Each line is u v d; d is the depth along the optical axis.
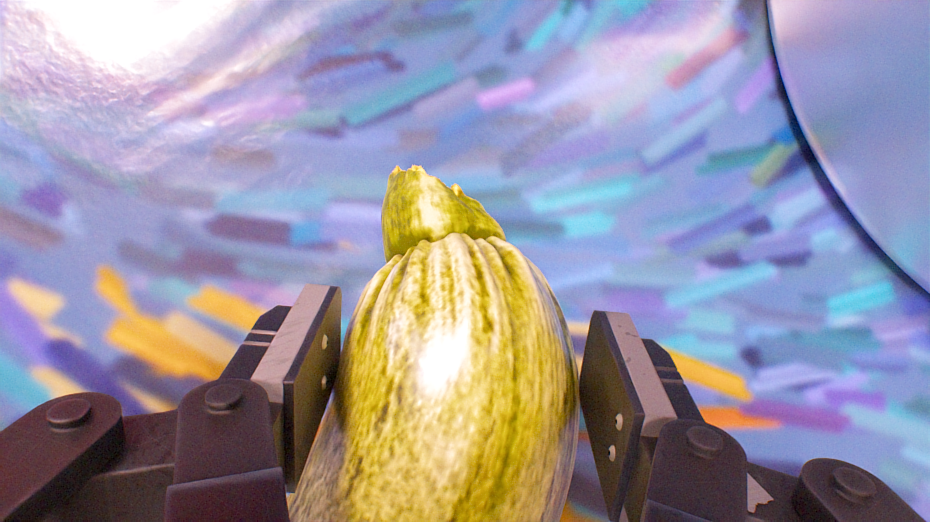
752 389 0.183
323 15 0.177
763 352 0.185
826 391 0.187
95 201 0.159
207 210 0.164
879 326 0.194
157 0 0.169
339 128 0.173
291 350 0.105
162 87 0.166
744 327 0.186
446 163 0.177
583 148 0.185
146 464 0.084
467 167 0.178
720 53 0.198
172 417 0.093
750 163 0.194
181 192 0.163
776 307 0.188
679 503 0.079
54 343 0.153
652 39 0.195
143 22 0.168
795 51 0.185
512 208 0.178
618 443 0.105
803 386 0.186
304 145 0.171
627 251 0.183
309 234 0.167
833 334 0.190
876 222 0.183
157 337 0.157
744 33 0.201
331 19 0.177
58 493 0.075
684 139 0.191
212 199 0.164
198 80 0.168
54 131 0.160
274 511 0.066
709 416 0.179
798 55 0.184
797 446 0.183
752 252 0.190
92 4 0.166
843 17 0.166
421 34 0.181
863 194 0.181
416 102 0.178
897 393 0.191
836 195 0.198
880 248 0.198
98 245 0.158
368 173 0.173
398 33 0.180
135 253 0.159
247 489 0.068
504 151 0.180
